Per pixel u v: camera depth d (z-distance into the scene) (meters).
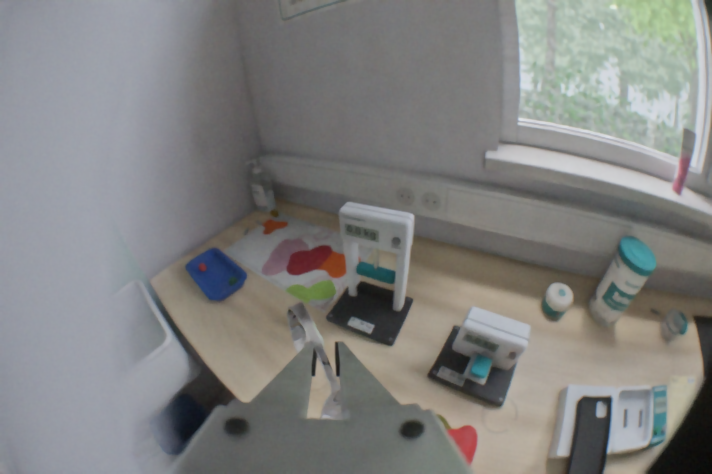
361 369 0.097
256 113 0.885
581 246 0.331
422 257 0.585
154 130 0.610
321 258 0.648
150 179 0.627
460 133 0.485
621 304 0.189
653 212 0.183
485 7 0.325
